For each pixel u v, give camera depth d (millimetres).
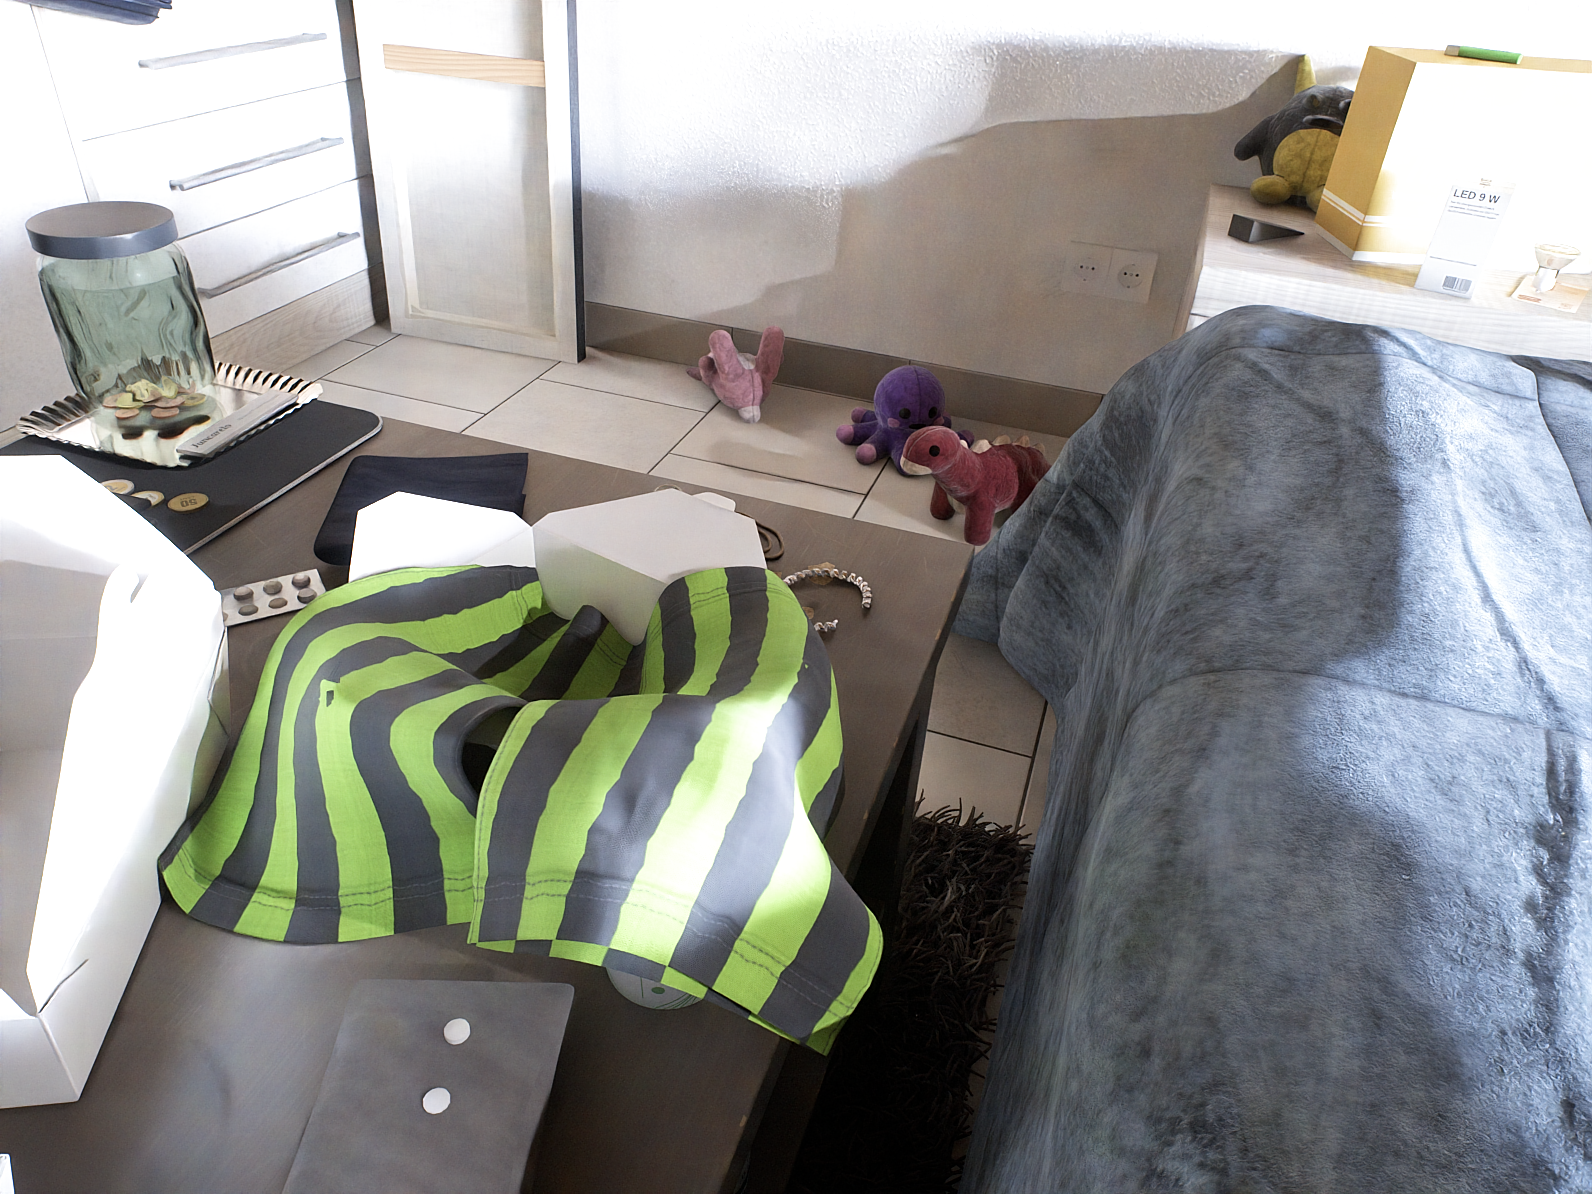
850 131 1821
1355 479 611
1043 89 1696
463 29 1899
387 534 615
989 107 1734
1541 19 1462
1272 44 1572
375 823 480
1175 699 485
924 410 1803
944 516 1690
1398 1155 298
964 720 1308
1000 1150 490
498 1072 393
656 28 1835
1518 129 1282
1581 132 1283
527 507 779
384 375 2020
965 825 1128
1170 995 358
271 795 510
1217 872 395
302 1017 440
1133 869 411
